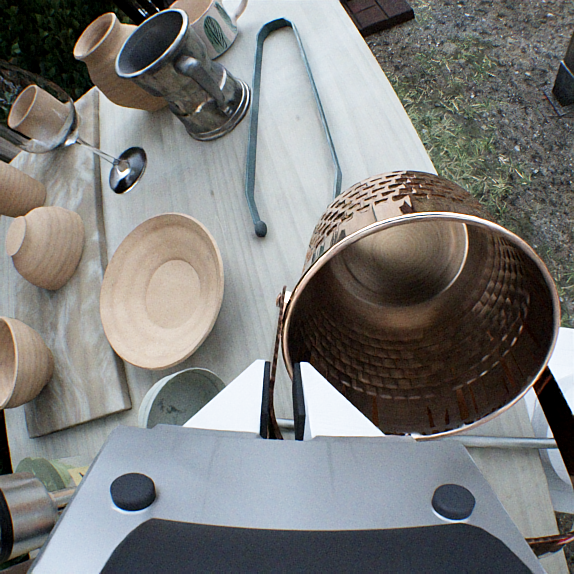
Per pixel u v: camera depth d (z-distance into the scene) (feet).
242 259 1.272
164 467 0.167
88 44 1.257
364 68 1.235
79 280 1.499
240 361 1.210
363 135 1.190
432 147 3.635
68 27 4.173
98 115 1.764
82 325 1.446
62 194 1.674
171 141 1.509
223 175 1.367
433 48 3.809
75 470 1.221
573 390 1.054
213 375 1.049
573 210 3.026
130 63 1.144
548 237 3.088
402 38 3.964
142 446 0.179
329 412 0.316
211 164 1.399
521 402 0.893
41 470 1.115
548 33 3.321
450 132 3.589
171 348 1.231
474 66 3.595
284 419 1.105
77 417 1.381
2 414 2.138
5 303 1.822
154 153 1.534
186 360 1.286
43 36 3.534
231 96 1.306
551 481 1.211
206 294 1.234
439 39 3.799
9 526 0.583
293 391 0.407
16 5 3.297
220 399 0.323
